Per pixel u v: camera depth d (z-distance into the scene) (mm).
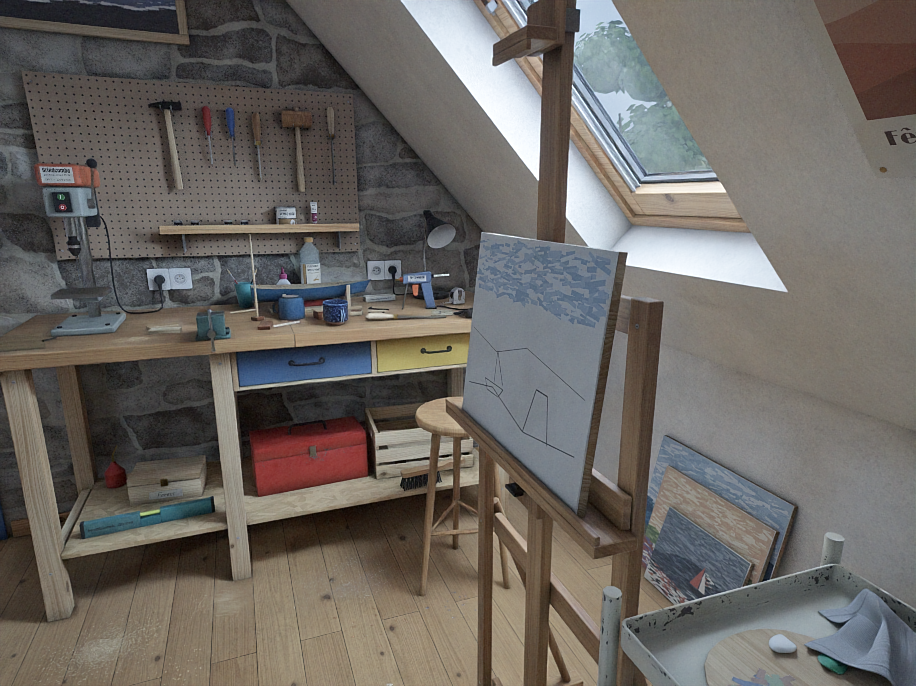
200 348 1836
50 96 2081
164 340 1837
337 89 2417
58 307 2267
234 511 2047
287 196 2413
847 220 1027
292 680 1683
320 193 2453
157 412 2475
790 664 673
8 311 2218
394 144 2545
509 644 1809
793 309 1365
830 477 1615
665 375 2195
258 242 2416
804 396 1664
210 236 2351
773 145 1013
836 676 658
